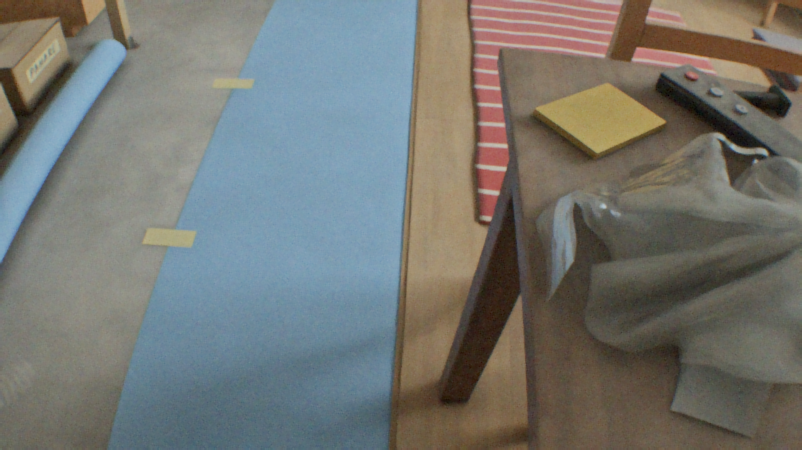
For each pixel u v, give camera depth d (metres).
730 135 0.465
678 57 1.899
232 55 1.804
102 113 1.611
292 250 1.308
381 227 1.359
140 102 1.643
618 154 0.449
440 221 1.367
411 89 1.700
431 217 1.374
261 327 1.180
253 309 1.206
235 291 1.233
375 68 1.765
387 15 1.986
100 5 1.916
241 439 1.022
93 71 1.599
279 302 1.220
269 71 1.743
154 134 1.551
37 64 1.574
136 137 1.542
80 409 1.037
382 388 1.103
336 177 1.457
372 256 1.305
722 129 0.469
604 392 0.318
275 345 1.155
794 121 0.501
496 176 1.456
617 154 0.449
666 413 0.309
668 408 0.311
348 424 1.052
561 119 0.460
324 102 1.648
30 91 1.572
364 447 1.024
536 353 0.335
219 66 1.763
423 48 1.836
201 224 1.348
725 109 0.465
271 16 1.968
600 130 0.453
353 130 1.573
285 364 1.128
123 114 1.607
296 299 1.226
